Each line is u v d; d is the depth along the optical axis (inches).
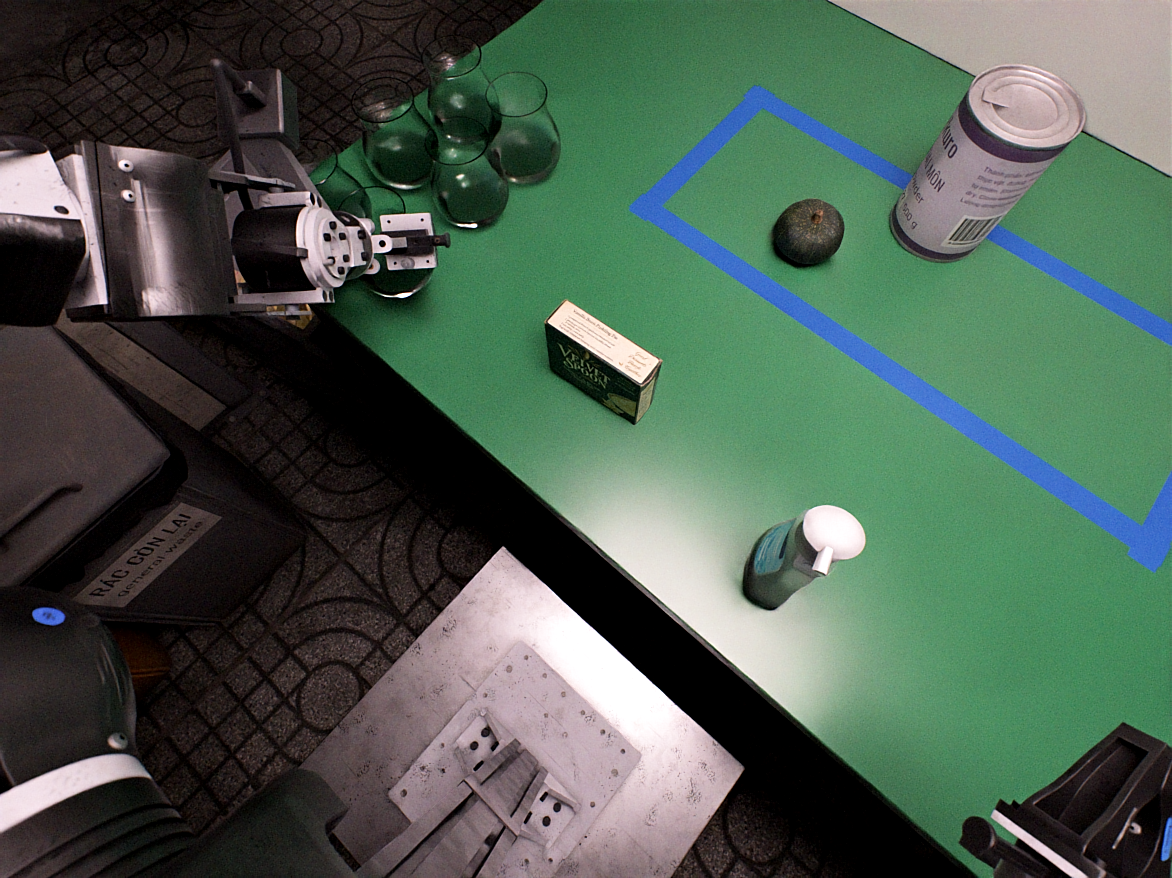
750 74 31.29
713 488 23.12
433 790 30.97
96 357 45.13
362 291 26.51
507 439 23.91
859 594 21.64
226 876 6.89
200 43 78.89
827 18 32.83
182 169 13.20
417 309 26.15
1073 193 28.30
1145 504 22.80
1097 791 11.41
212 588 47.13
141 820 7.27
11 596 8.54
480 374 24.97
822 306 26.10
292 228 15.46
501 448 23.77
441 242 20.56
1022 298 26.19
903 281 26.55
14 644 7.82
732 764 31.67
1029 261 26.89
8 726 7.28
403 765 31.74
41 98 75.38
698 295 26.34
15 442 33.87
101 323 43.83
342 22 80.24
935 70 31.33
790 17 32.88
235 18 80.64
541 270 26.86
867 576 21.88
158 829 7.35
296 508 55.86
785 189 28.48
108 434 34.02
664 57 31.79
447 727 32.03
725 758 31.78
